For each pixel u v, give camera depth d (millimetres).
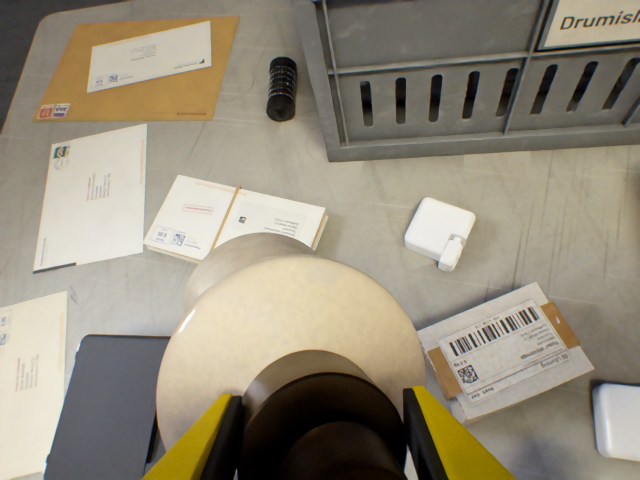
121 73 808
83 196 708
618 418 451
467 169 627
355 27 469
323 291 111
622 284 533
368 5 446
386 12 452
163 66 799
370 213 622
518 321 480
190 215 632
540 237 572
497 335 478
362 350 106
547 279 549
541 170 610
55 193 720
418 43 484
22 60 2107
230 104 744
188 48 809
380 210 622
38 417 574
